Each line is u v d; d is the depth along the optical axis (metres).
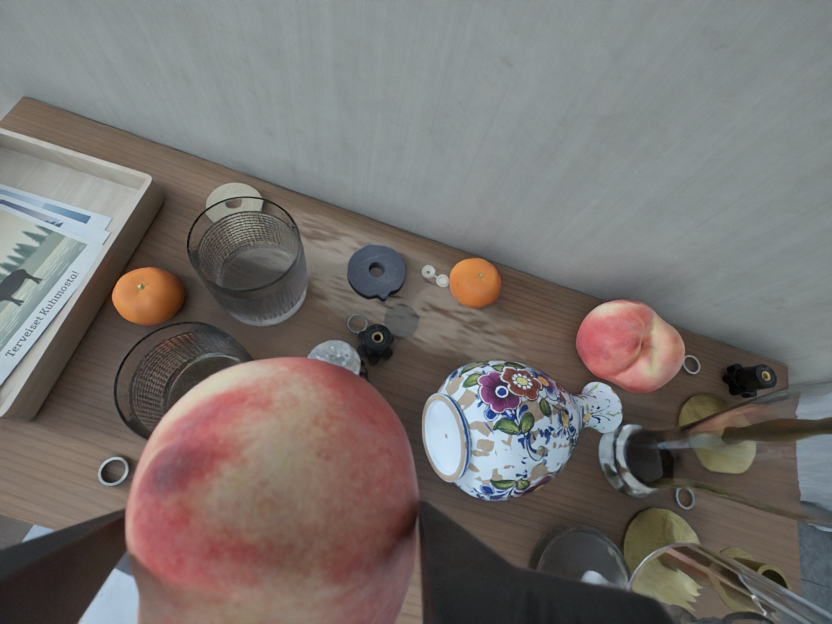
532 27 0.240
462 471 0.302
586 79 0.259
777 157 0.269
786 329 0.434
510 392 0.308
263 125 0.380
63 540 0.094
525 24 0.240
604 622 0.065
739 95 0.242
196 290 0.402
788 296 0.387
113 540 0.106
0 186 0.397
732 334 0.471
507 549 0.372
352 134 0.358
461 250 0.473
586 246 0.404
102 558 0.102
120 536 0.109
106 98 0.408
